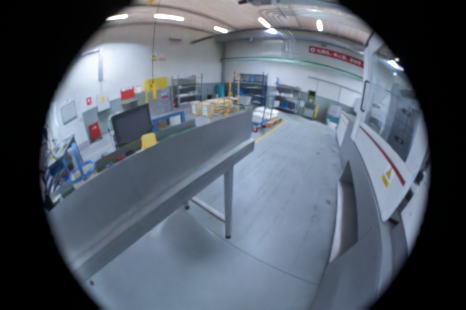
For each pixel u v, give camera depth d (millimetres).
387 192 381
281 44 4916
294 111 5838
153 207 400
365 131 873
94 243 228
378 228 345
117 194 299
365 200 705
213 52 6247
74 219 169
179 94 5963
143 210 383
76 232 170
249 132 853
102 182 250
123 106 3919
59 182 816
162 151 401
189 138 479
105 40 1690
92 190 225
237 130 729
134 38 2659
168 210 459
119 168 289
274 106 6308
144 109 1175
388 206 338
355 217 1082
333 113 4703
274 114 4240
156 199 431
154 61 4045
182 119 2949
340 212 1221
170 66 4795
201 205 1154
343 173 1612
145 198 394
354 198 1320
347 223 1063
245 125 780
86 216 209
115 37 1960
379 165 534
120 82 3332
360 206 753
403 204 449
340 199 1389
